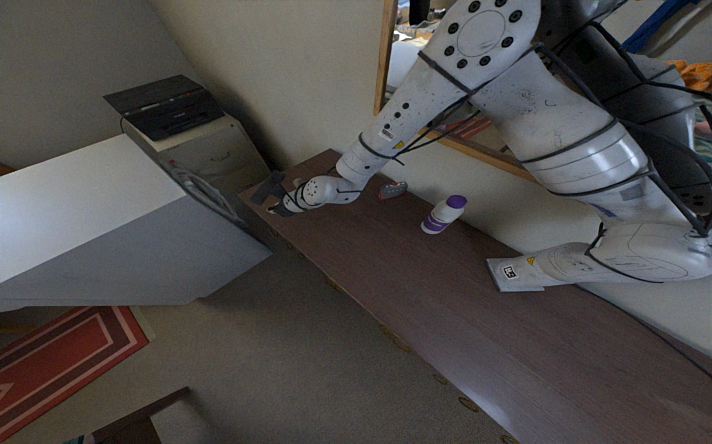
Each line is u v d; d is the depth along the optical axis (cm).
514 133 27.0
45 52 98.8
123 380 108.7
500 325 49.8
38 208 67.9
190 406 102.1
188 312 126.4
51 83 106.3
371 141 30.6
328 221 67.9
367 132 30.7
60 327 123.4
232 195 161.4
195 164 124.7
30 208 68.0
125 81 121.6
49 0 90.1
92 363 112.8
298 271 138.7
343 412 99.3
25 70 99.1
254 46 74.1
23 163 121.0
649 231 28.0
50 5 91.0
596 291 54.8
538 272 43.1
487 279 55.9
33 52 96.9
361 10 41.7
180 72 133.4
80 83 112.0
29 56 97.0
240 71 95.2
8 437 97.5
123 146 85.1
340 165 36.0
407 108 25.5
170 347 116.4
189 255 92.5
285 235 65.4
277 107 97.5
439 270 57.7
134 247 72.0
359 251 61.6
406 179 73.1
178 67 131.0
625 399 41.9
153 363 112.5
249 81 96.7
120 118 132.2
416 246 62.0
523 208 50.8
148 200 68.4
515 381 43.9
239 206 171.0
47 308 130.2
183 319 124.3
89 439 66.8
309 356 112.1
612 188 24.3
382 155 31.8
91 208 67.2
